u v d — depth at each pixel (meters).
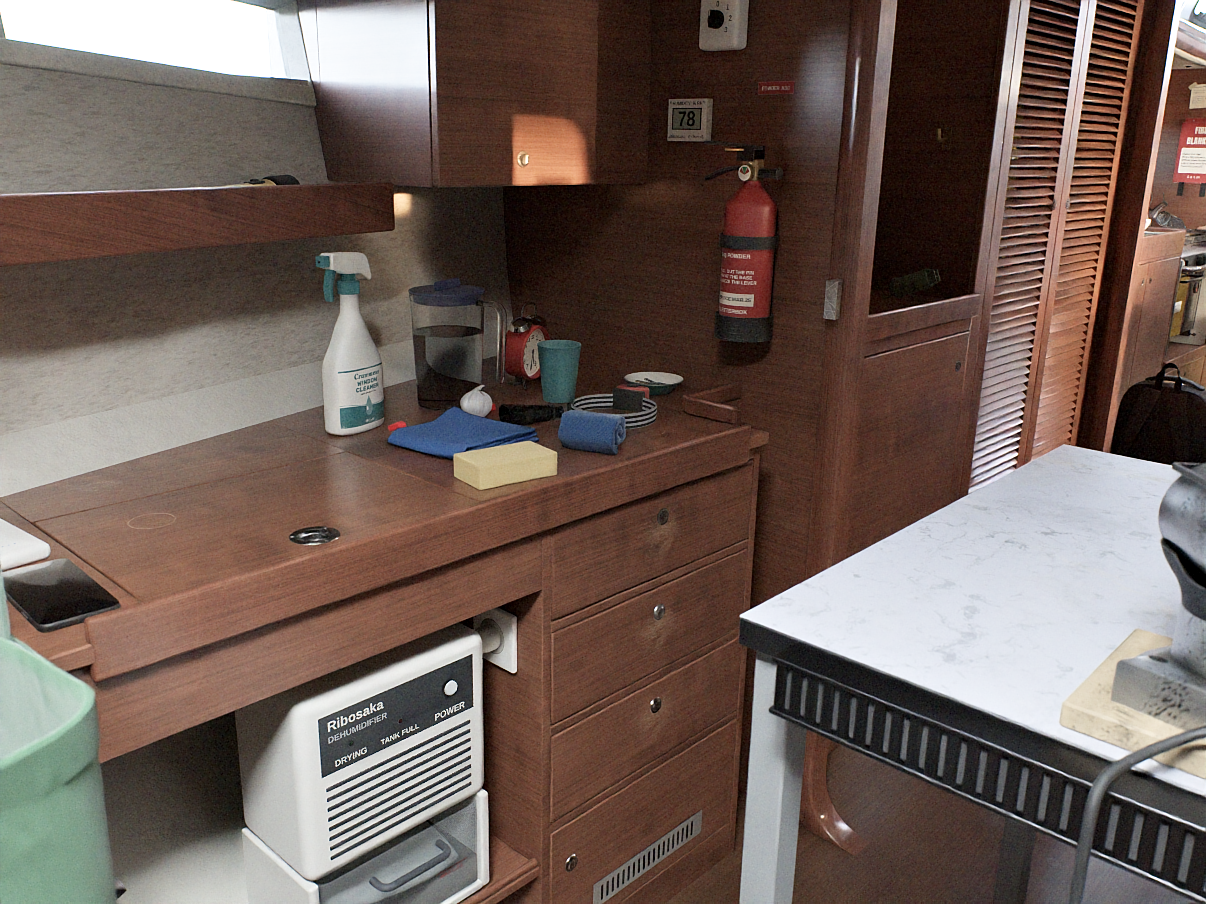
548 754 1.411
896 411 2.044
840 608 0.783
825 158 1.630
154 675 0.966
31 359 1.305
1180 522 0.623
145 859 1.278
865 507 2.033
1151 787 0.574
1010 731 0.627
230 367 1.571
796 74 1.637
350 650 1.127
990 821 1.943
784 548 1.833
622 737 1.527
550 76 1.648
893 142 2.265
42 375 1.317
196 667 0.996
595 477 1.342
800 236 1.688
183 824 1.332
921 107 2.207
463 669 1.289
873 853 1.848
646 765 1.591
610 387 1.894
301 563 1.043
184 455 1.441
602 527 1.393
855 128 1.572
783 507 1.817
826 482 1.731
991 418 2.396
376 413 1.588
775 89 1.666
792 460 1.784
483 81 1.556
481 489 1.321
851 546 2.025
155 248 1.255
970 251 2.193
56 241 1.144
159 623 0.945
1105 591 0.823
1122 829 0.570
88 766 0.451
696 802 1.717
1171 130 4.932
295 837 1.181
